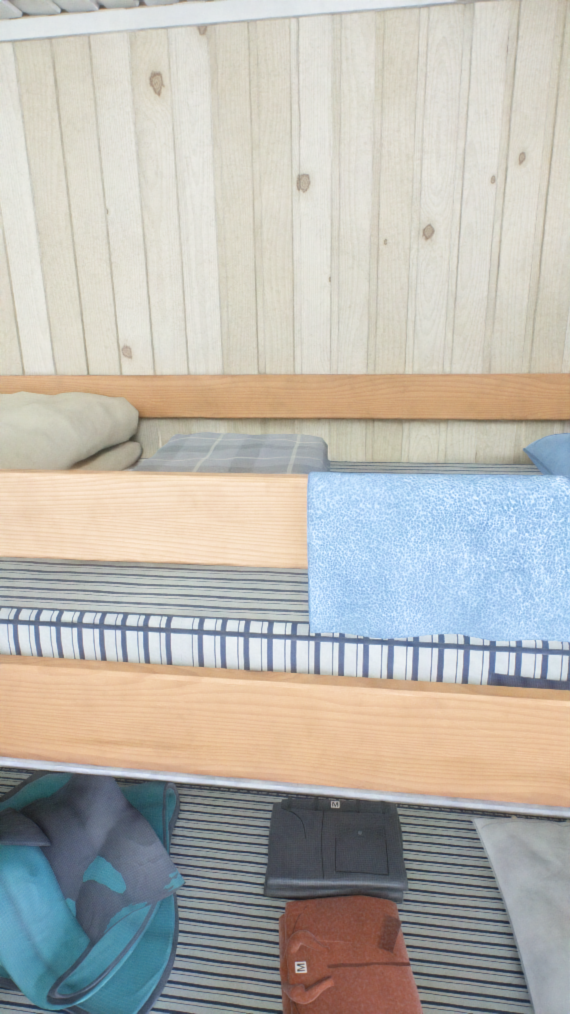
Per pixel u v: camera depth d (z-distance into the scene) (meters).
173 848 1.634
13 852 1.290
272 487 0.650
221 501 0.663
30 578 0.894
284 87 1.314
